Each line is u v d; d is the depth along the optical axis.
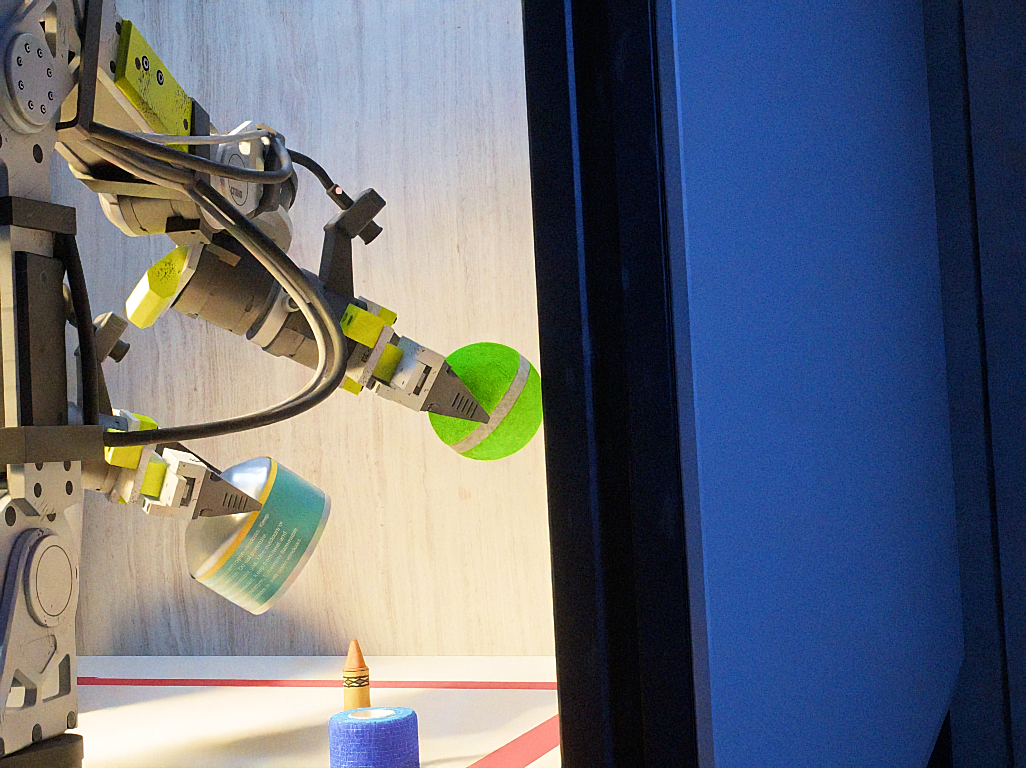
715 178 0.449
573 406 0.420
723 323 0.447
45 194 0.693
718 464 0.427
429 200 1.549
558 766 0.966
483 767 0.973
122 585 1.670
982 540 1.917
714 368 0.431
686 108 0.418
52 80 0.686
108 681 1.466
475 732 1.099
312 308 0.972
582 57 0.431
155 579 1.655
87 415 0.696
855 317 0.751
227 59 1.641
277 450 1.605
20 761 0.627
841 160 0.739
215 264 0.944
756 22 0.535
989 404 1.903
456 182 1.539
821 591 0.590
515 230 1.514
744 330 0.476
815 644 0.568
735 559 0.441
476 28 1.536
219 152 0.885
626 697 0.421
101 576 1.680
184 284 0.941
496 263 1.521
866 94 0.869
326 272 1.000
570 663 0.418
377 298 1.568
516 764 0.978
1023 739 1.877
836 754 0.599
